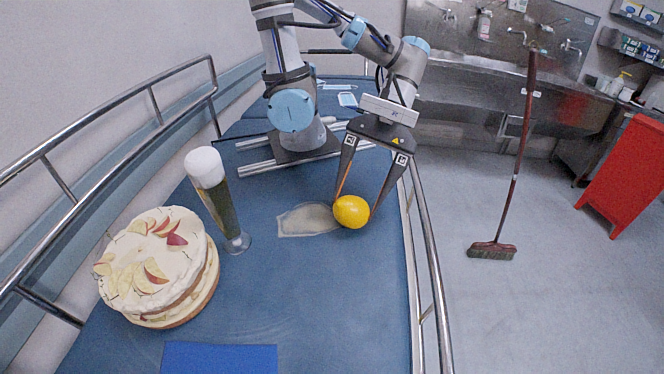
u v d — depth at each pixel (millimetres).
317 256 402
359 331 303
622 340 677
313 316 321
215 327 301
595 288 933
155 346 265
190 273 283
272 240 429
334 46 1722
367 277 369
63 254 331
